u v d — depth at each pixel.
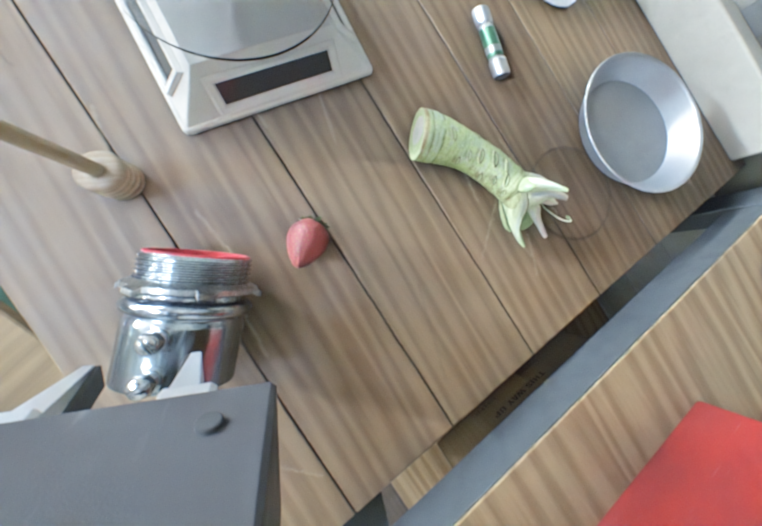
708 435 0.241
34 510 0.076
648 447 0.251
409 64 0.281
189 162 0.227
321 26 0.228
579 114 0.323
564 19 0.333
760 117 0.330
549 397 0.259
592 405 0.242
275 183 0.240
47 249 0.201
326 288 0.241
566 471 0.230
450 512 0.216
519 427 0.249
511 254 0.284
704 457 0.230
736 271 0.299
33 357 0.325
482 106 0.295
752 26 0.315
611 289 0.687
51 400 0.118
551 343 0.633
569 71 0.327
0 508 0.076
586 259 0.304
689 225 0.447
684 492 0.219
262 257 0.232
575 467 0.233
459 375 0.259
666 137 0.338
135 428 0.095
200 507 0.080
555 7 0.332
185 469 0.087
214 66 0.210
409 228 0.263
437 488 0.241
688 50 0.349
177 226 0.221
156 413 0.099
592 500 0.233
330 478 0.226
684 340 0.273
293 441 0.223
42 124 0.208
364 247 0.252
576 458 0.234
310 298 0.237
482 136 0.291
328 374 0.234
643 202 0.331
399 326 0.251
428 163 0.274
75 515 0.076
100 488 0.081
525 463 0.223
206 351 0.179
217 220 0.227
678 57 0.359
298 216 0.242
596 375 0.252
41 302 0.197
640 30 0.360
